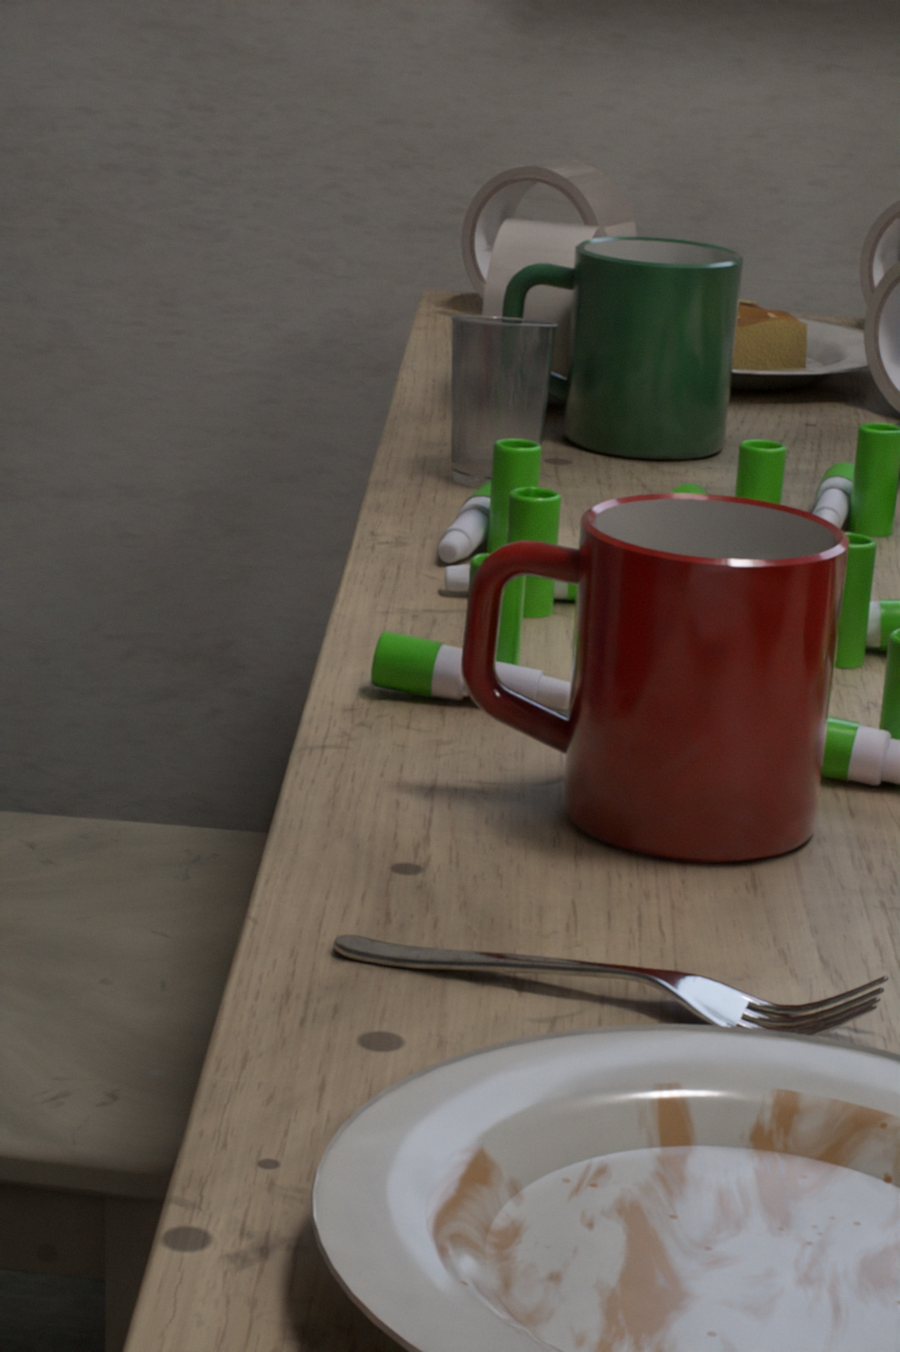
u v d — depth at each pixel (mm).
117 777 2068
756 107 1905
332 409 1979
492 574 868
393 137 1919
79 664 2043
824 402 1510
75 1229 1300
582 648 852
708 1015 731
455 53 1901
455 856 842
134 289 1958
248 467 1994
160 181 1934
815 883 838
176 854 1623
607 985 758
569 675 1020
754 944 791
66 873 1585
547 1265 603
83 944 1492
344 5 1894
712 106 1905
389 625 1066
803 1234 622
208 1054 704
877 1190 644
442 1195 610
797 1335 581
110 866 1600
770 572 818
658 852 846
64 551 2017
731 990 749
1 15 1904
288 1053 706
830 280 1939
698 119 1908
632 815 846
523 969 750
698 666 826
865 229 1927
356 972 756
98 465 1997
